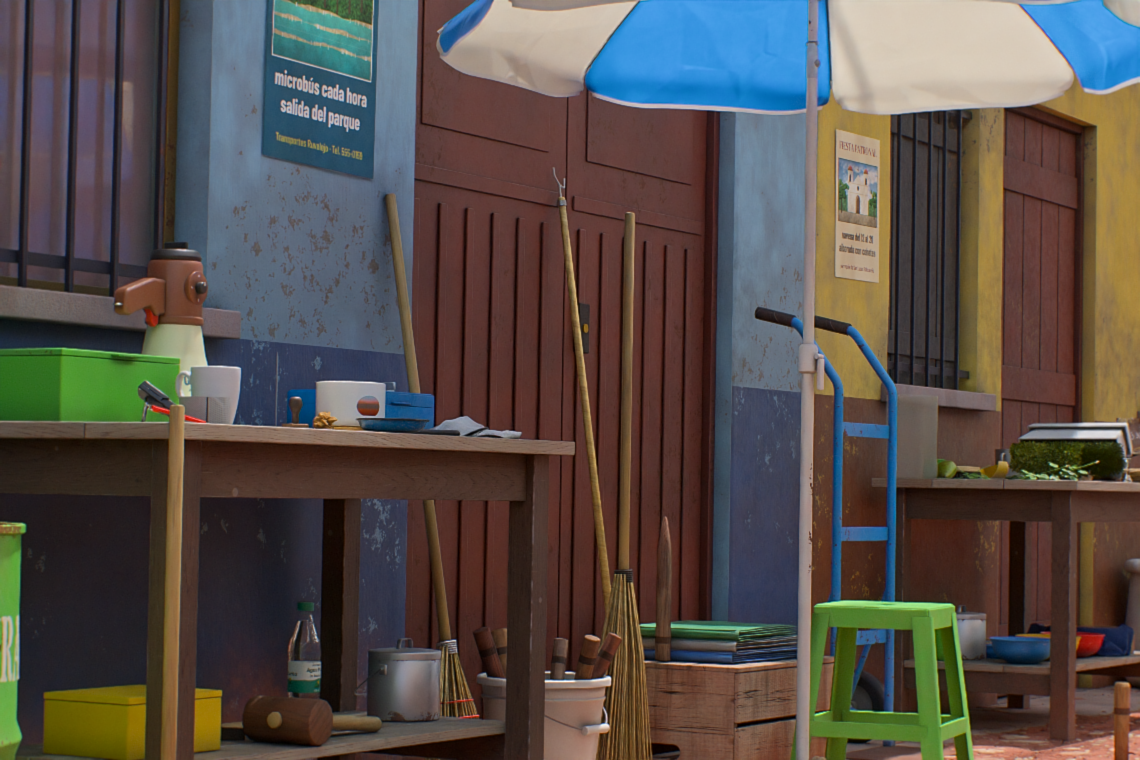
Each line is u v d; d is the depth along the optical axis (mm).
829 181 7487
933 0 5656
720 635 6152
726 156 7009
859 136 7654
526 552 5043
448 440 4729
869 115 7728
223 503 5120
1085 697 8931
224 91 5130
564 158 6372
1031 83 5750
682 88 5904
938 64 5816
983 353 8470
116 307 4550
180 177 5129
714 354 6987
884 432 7009
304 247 5349
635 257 6669
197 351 4667
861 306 7668
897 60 5851
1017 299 8929
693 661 6172
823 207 7450
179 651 4129
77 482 4257
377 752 5217
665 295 6793
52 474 4285
